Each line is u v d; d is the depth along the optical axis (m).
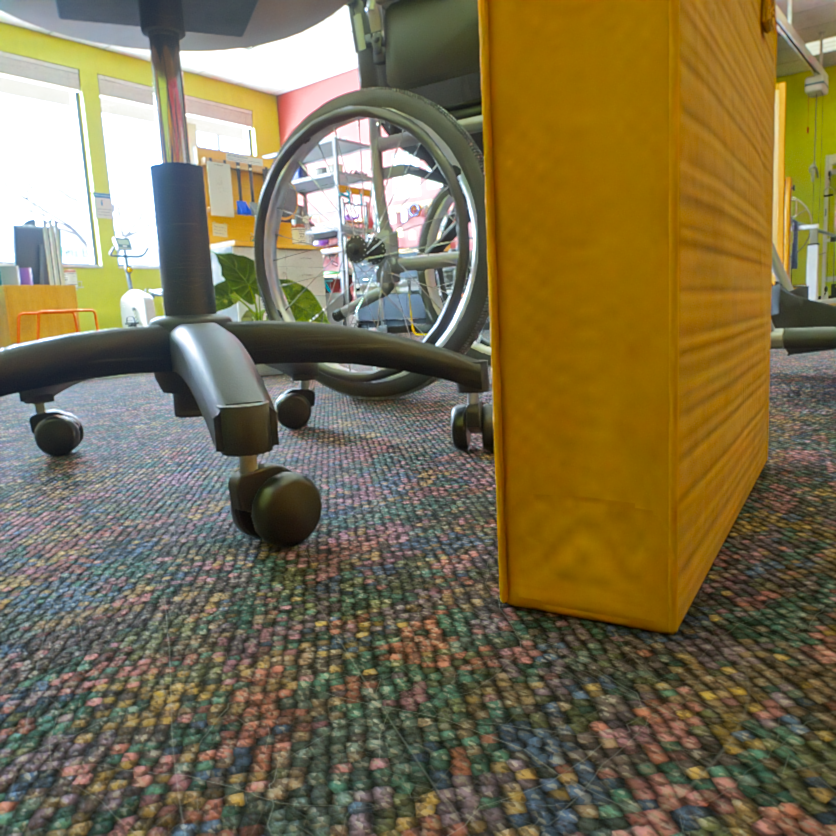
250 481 0.457
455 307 1.106
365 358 0.702
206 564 0.445
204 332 0.579
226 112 9.355
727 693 0.270
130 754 0.251
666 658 0.298
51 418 0.848
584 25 0.301
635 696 0.271
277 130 10.026
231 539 0.494
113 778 0.238
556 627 0.333
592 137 0.307
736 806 0.210
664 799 0.214
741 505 0.489
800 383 1.188
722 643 0.309
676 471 0.301
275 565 0.437
